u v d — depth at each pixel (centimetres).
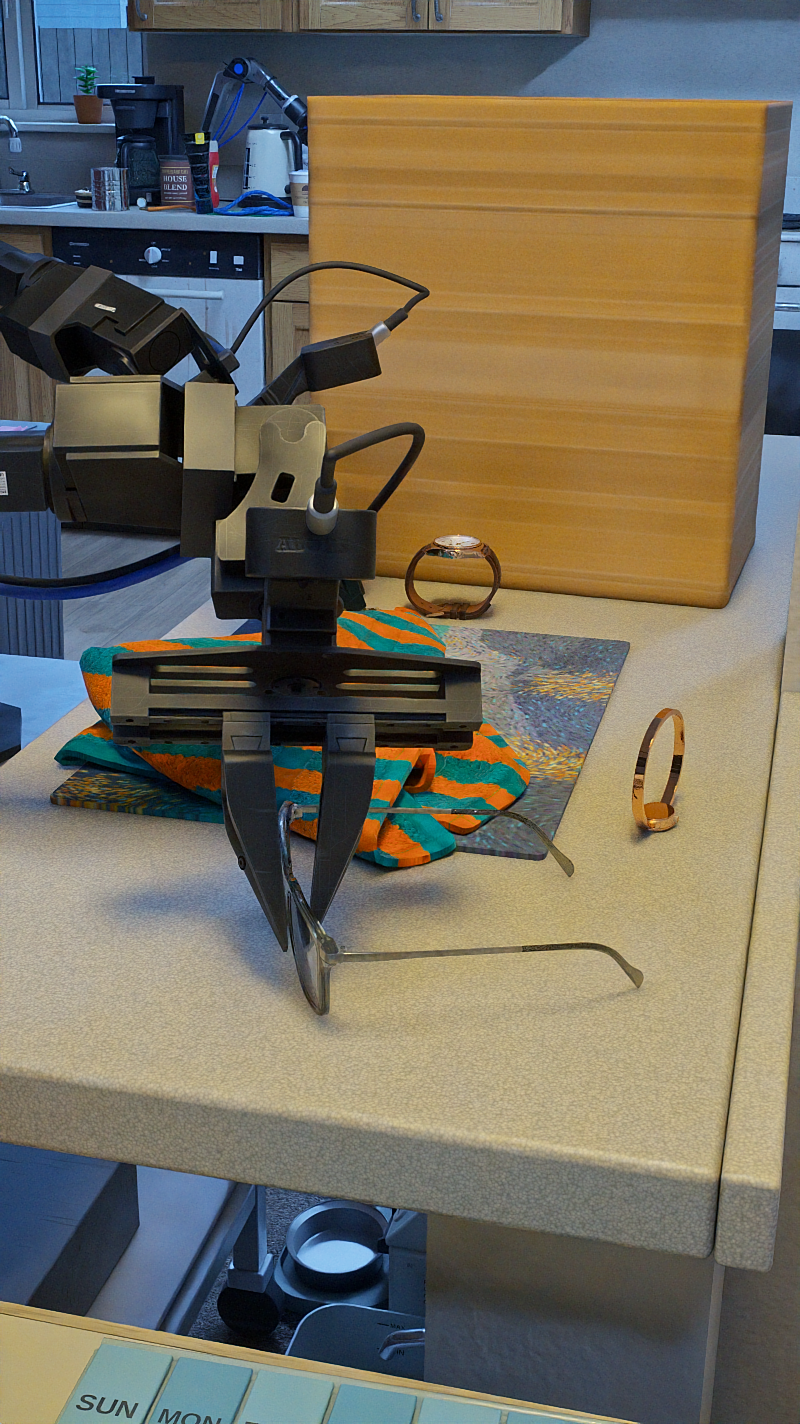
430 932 72.3
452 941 71.6
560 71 469.1
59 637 369.5
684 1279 63.1
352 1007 66.4
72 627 409.7
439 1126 59.0
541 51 468.5
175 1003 66.5
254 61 464.0
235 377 459.7
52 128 507.1
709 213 108.1
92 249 456.6
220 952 70.5
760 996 67.5
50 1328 63.6
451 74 476.5
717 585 116.2
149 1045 63.6
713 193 107.6
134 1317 150.9
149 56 495.5
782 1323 117.6
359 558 60.5
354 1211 194.4
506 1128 58.9
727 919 73.7
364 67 481.6
